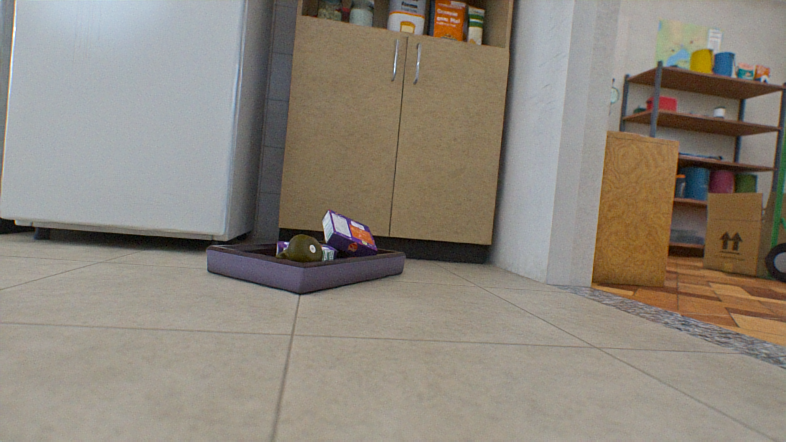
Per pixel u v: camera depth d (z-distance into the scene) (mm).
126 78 1089
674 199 3443
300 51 1388
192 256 1115
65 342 447
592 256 1238
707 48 3565
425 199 1474
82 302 600
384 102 1439
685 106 3883
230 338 507
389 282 998
